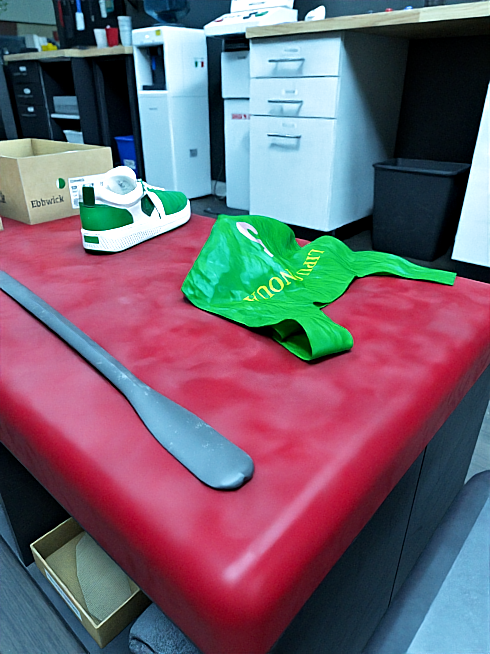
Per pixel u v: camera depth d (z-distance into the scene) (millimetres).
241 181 2706
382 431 373
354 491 331
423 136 2204
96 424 378
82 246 792
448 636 266
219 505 305
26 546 653
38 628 655
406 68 2150
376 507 379
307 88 1865
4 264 716
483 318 547
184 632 310
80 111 3187
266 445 354
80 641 576
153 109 2819
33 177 894
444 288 623
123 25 3087
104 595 617
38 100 3452
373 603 520
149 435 365
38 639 642
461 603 283
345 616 437
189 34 2669
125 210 748
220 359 463
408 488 472
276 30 1840
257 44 1947
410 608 283
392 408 395
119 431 370
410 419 396
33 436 387
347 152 1982
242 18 2263
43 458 379
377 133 2125
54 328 507
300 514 301
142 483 323
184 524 293
